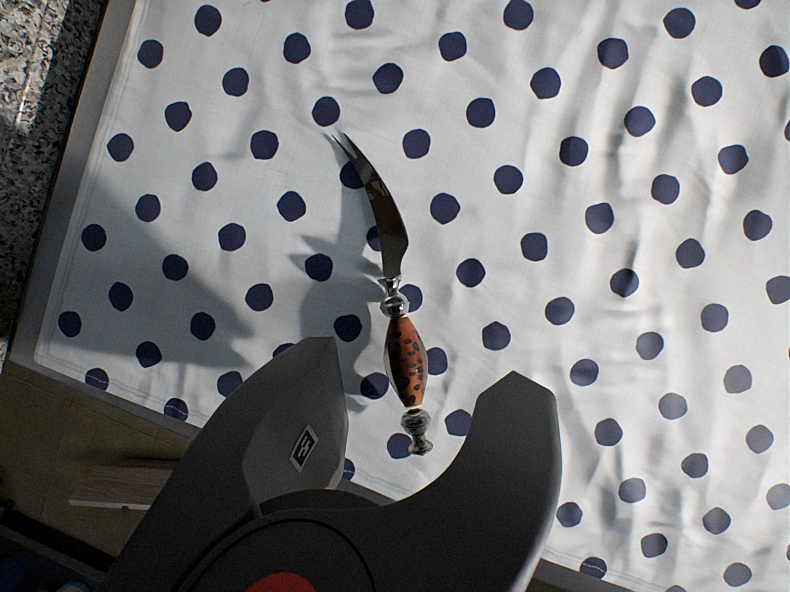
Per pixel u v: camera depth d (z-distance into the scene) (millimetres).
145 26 185
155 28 185
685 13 168
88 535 1182
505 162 179
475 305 186
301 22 180
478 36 175
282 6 180
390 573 62
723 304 178
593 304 182
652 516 189
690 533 188
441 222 184
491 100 177
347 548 66
